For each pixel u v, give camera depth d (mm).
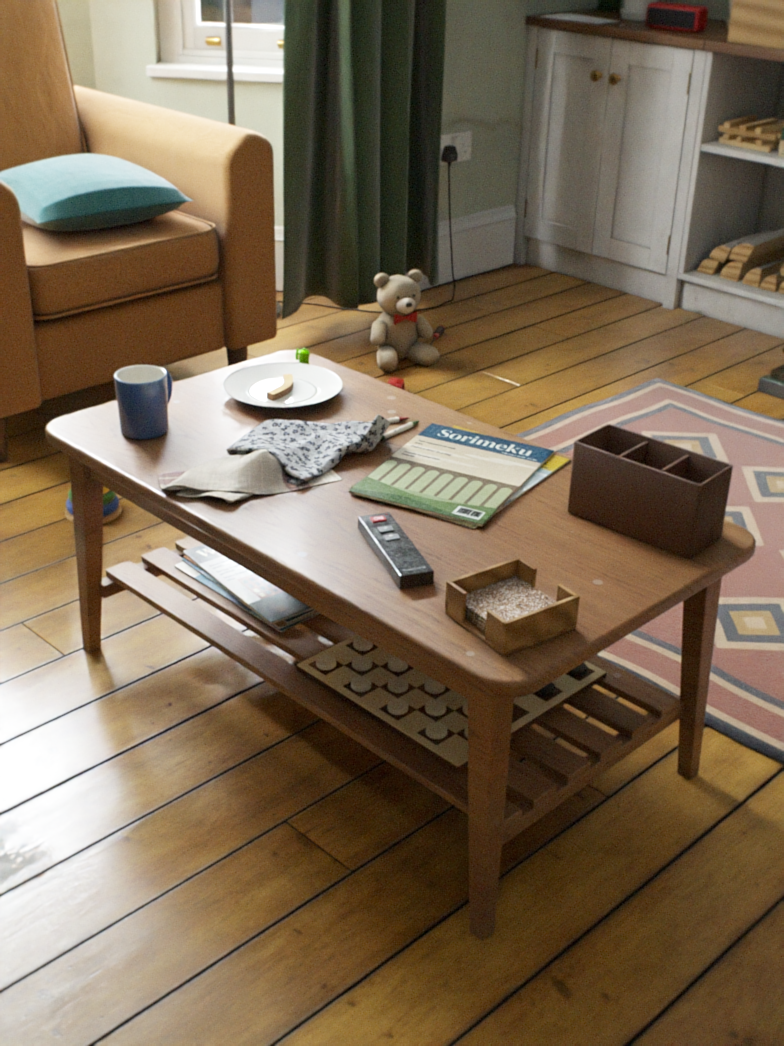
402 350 3476
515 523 1800
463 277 4186
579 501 1811
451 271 4130
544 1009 1583
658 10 3740
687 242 3850
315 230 3661
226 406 2139
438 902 1737
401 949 1665
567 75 3971
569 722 1848
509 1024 1561
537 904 1739
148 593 2129
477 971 1633
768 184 4031
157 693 2139
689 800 1935
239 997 1587
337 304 3681
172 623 2329
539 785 1723
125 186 2891
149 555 2241
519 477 1911
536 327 3790
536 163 4154
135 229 2954
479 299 4006
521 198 4243
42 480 2823
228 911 1713
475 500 1841
